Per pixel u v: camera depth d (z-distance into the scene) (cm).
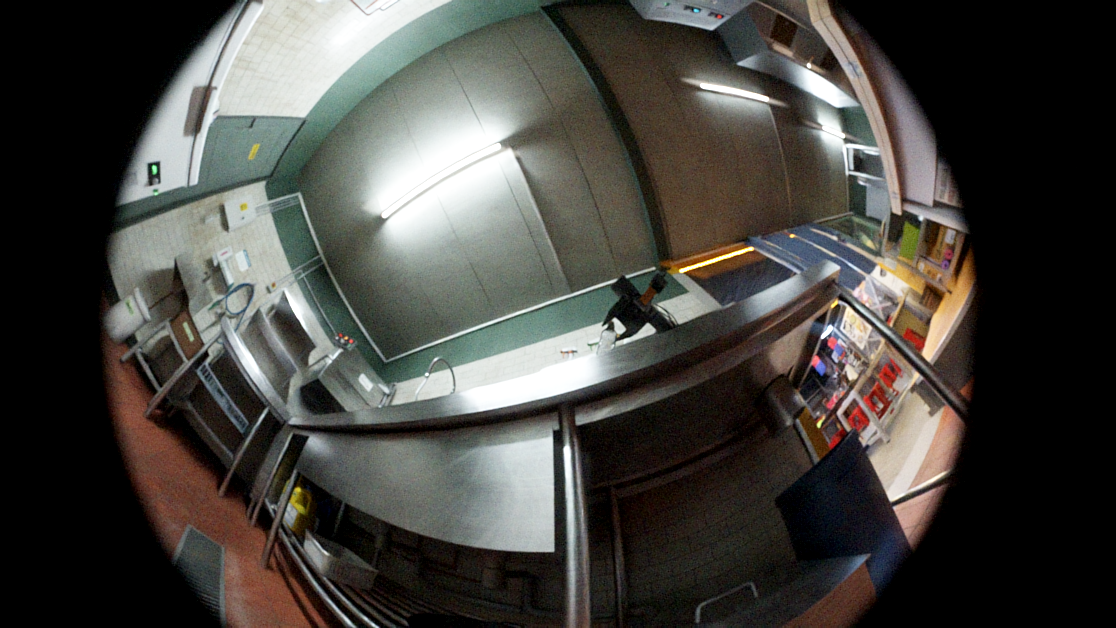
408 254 197.5
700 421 51.5
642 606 23.8
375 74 74.9
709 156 136.0
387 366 257.9
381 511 27.0
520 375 156.3
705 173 146.7
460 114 130.5
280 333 120.3
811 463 26.2
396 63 76.4
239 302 70.7
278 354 107.7
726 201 157.4
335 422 55.1
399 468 36.5
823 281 23.2
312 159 121.1
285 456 60.5
